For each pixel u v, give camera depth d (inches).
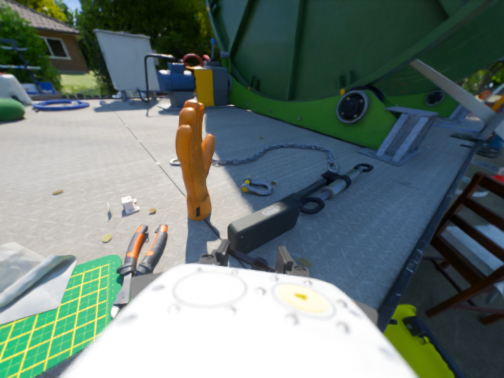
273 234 15.87
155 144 33.52
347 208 21.40
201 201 17.17
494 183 35.33
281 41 50.24
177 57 205.53
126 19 169.94
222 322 2.15
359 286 13.53
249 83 62.64
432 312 47.41
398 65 32.16
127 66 59.23
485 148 181.71
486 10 66.28
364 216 20.39
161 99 72.70
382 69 34.00
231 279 3.34
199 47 204.75
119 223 17.01
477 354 42.45
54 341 9.68
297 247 16.13
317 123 46.24
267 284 3.30
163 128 41.77
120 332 1.98
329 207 21.32
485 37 68.30
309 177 27.09
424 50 29.91
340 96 39.92
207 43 198.60
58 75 231.94
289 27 47.21
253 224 13.34
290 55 47.50
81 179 22.53
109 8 160.25
